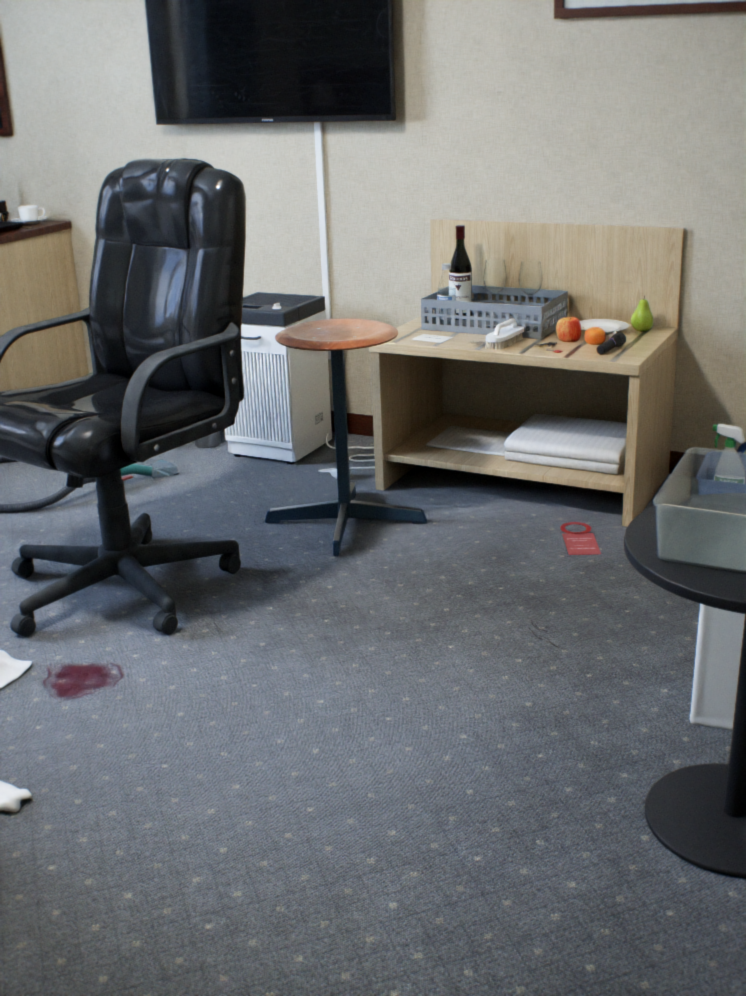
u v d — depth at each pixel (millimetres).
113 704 2418
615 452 3260
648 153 3296
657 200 3333
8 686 2503
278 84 3688
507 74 3403
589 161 3384
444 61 3478
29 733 2320
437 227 3667
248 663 2566
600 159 3367
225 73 3763
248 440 3858
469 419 3836
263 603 2850
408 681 2466
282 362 3679
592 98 3313
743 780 1919
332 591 2901
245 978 1669
